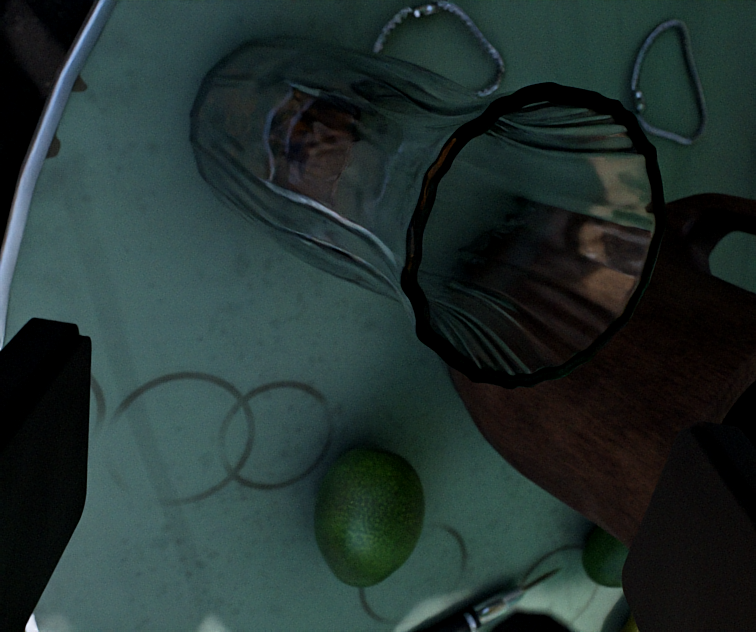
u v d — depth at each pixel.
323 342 0.383
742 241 0.479
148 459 0.365
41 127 0.302
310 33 0.333
